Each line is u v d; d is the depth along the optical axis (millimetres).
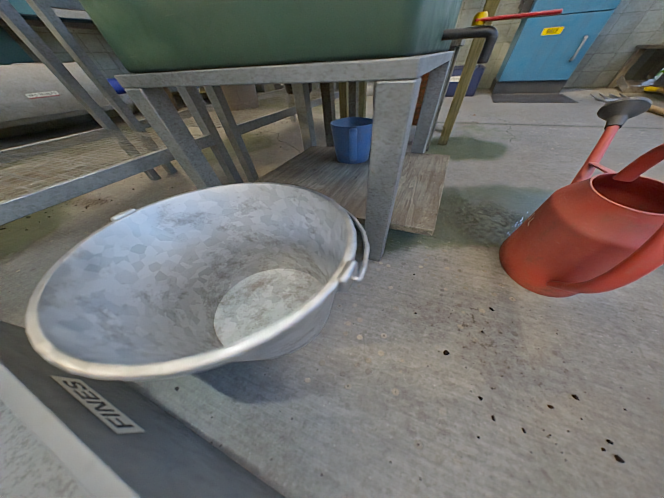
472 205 654
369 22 198
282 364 340
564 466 243
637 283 418
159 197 804
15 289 491
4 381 181
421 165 647
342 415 288
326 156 749
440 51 407
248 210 373
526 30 1750
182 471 187
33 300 184
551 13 295
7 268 547
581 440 258
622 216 285
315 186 578
